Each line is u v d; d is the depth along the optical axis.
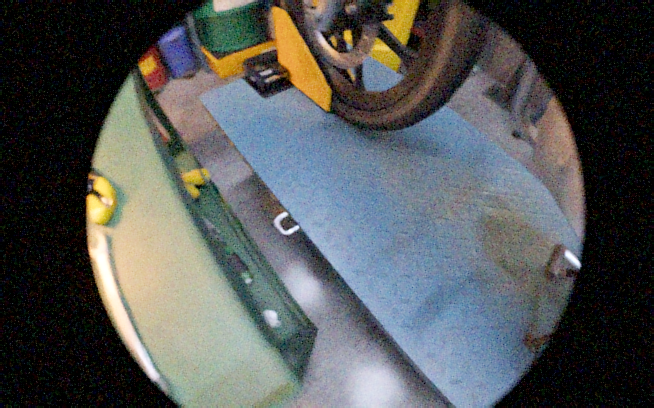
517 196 0.583
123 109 0.264
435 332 0.415
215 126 1.382
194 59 1.597
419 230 0.515
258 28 1.582
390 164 0.600
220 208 0.573
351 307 0.944
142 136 0.240
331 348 0.866
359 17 0.334
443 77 0.347
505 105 1.717
